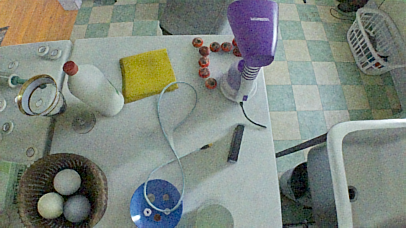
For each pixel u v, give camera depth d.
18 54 0.724
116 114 0.639
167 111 0.642
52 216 0.483
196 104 0.645
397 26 1.618
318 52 1.800
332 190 0.661
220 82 0.665
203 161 0.590
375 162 0.878
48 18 1.962
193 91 0.666
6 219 0.509
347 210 0.568
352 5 1.908
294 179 1.425
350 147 0.896
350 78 1.710
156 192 0.557
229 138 0.613
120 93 0.634
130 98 0.653
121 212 0.542
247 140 0.610
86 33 1.879
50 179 0.566
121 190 0.562
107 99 0.549
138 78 0.676
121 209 0.545
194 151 0.593
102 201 0.482
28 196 0.510
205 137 0.614
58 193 0.553
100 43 0.733
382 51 1.812
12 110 0.644
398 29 1.611
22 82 0.648
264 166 0.584
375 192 0.833
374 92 1.664
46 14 1.983
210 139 0.612
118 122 0.630
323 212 0.711
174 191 0.545
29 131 0.619
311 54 1.791
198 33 1.003
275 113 1.601
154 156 0.595
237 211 0.544
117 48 0.725
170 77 0.677
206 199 0.555
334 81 1.699
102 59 0.709
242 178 0.573
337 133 0.651
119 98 0.610
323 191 0.718
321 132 1.546
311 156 0.824
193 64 0.701
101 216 0.501
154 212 0.539
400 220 0.678
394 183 0.795
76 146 0.604
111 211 0.543
